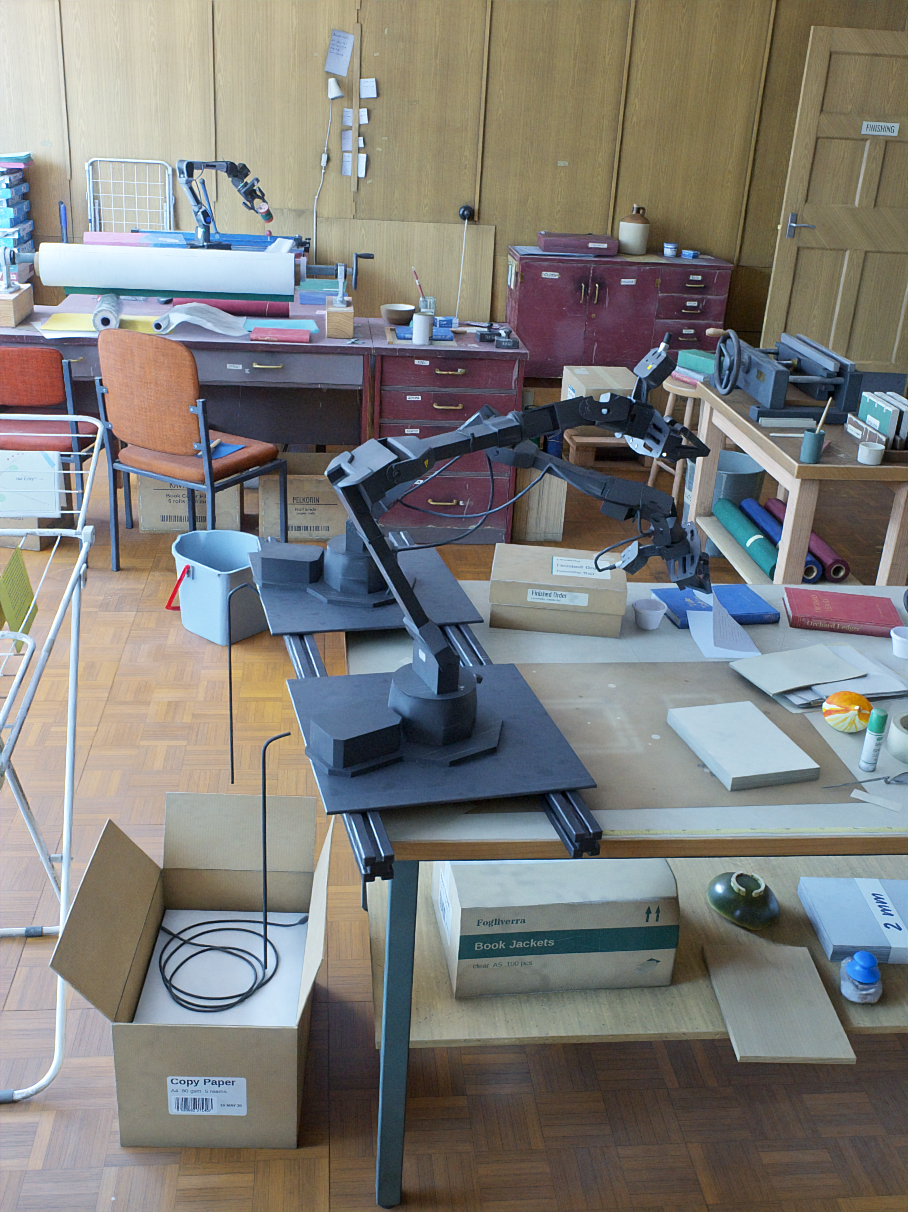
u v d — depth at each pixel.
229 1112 2.017
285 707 3.470
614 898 2.065
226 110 6.814
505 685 1.922
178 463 4.037
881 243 6.981
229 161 6.413
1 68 6.616
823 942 2.279
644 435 1.699
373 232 7.157
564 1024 2.060
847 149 6.769
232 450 4.203
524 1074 2.240
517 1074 2.239
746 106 7.080
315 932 2.040
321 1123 2.110
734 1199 2.012
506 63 6.857
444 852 1.609
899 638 2.188
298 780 3.119
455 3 6.705
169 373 3.825
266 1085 1.995
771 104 7.090
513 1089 2.205
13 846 2.793
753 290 7.536
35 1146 2.032
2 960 2.442
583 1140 2.107
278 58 6.731
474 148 7.028
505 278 7.354
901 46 6.553
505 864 2.146
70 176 6.865
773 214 7.354
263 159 6.940
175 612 4.024
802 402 3.967
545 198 7.183
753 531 4.154
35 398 4.064
